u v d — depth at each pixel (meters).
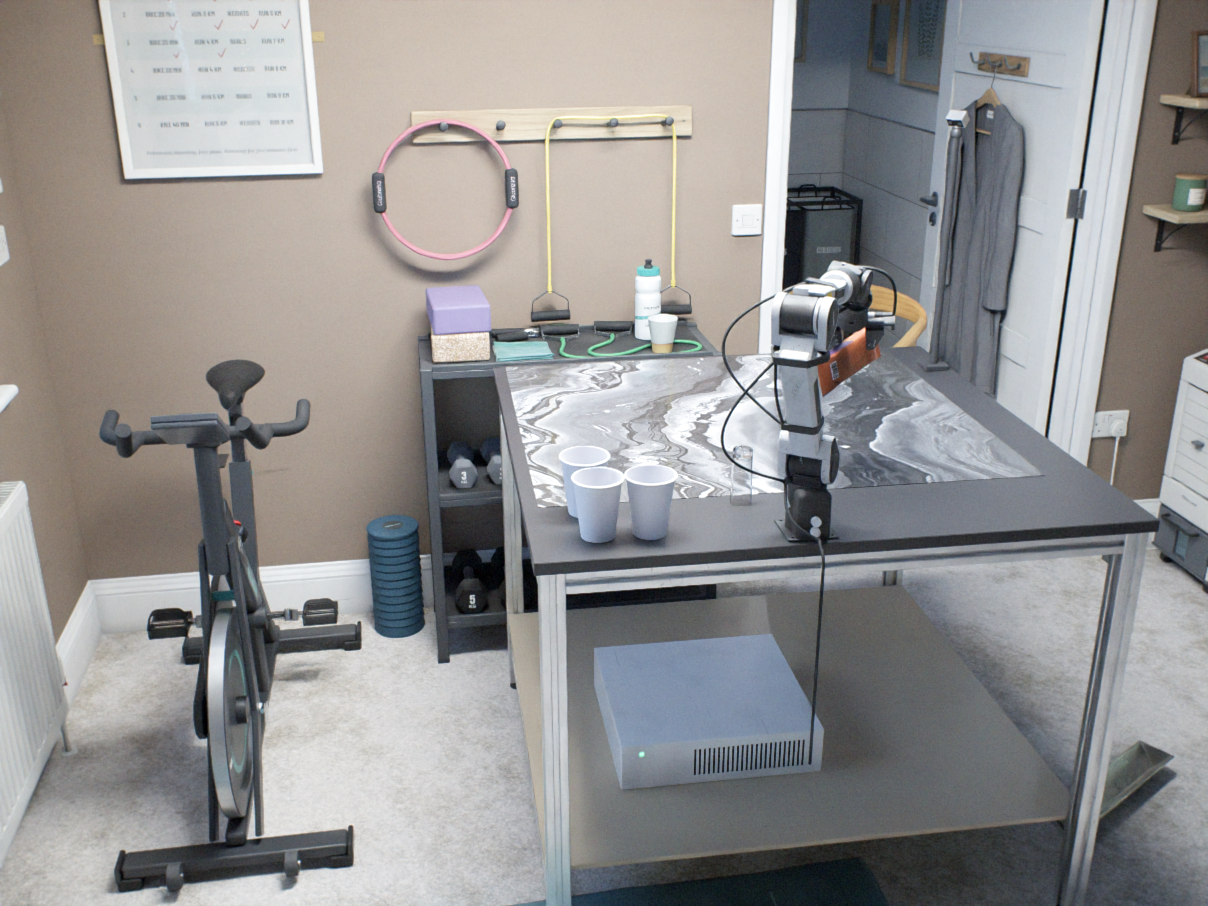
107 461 3.400
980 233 4.191
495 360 3.177
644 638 3.065
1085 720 2.316
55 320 3.239
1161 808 2.791
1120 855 2.643
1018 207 4.010
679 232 3.431
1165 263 3.714
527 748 2.635
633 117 3.242
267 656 3.265
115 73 3.024
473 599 3.384
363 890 2.556
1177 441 3.799
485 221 3.331
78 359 3.286
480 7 3.130
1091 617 3.623
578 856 2.306
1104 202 3.608
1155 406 3.892
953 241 4.434
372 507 3.580
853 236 5.822
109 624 3.559
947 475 2.319
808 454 2.019
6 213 3.001
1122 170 3.561
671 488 2.038
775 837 2.353
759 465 2.372
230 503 3.504
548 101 3.243
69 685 3.206
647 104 3.288
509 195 3.235
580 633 3.090
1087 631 3.546
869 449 2.449
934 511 2.166
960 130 2.747
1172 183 3.622
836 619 3.150
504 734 3.080
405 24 3.115
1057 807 2.433
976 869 2.605
